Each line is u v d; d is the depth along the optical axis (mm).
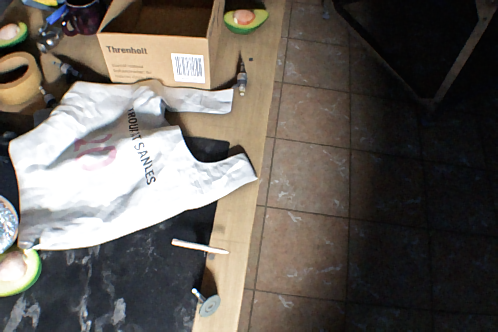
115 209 629
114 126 723
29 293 558
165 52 704
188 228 628
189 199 642
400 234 1539
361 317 1365
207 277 590
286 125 1796
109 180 640
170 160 639
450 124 1847
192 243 589
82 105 705
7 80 778
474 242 1527
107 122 719
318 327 1344
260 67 820
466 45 1411
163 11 901
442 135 1809
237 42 858
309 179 1655
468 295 1410
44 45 798
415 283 1434
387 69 1899
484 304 1391
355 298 1401
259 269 1448
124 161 640
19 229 584
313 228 1541
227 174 671
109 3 921
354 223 1558
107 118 720
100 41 688
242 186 673
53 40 811
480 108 1915
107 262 592
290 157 1708
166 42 684
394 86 1958
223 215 644
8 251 558
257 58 834
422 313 1374
